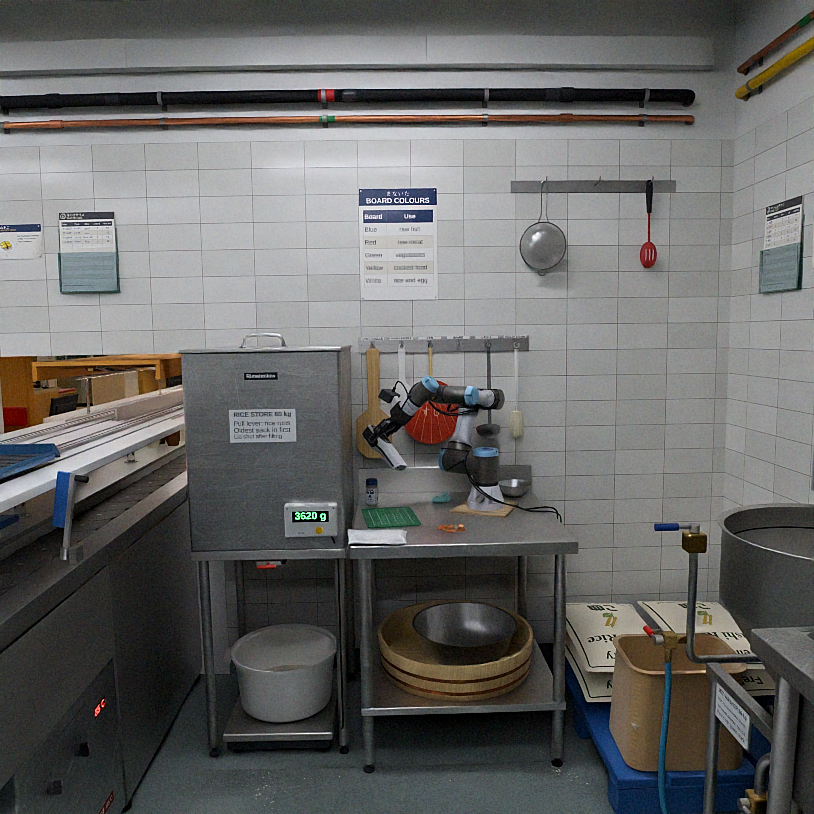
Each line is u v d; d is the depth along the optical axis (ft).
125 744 6.240
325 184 8.256
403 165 8.253
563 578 6.643
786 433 7.352
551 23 8.112
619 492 8.762
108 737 5.876
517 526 7.035
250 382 6.584
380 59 7.955
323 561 8.766
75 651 5.302
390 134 8.210
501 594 8.872
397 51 7.950
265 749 7.238
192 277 8.337
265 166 8.215
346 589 8.593
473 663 7.065
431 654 7.231
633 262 8.447
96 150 8.145
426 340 8.468
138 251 8.287
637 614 8.211
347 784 6.648
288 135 8.182
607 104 8.231
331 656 7.491
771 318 7.604
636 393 8.627
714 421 8.691
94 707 5.618
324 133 8.190
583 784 6.581
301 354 6.567
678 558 8.878
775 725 3.694
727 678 5.231
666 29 8.150
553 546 6.496
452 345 8.482
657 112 8.255
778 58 7.302
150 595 7.018
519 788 6.545
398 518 7.375
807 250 6.905
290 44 7.912
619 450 8.702
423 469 8.593
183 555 8.180
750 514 5.458
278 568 8.762
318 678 7.380
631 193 8.354
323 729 7.162
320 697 7.458
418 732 7.525
